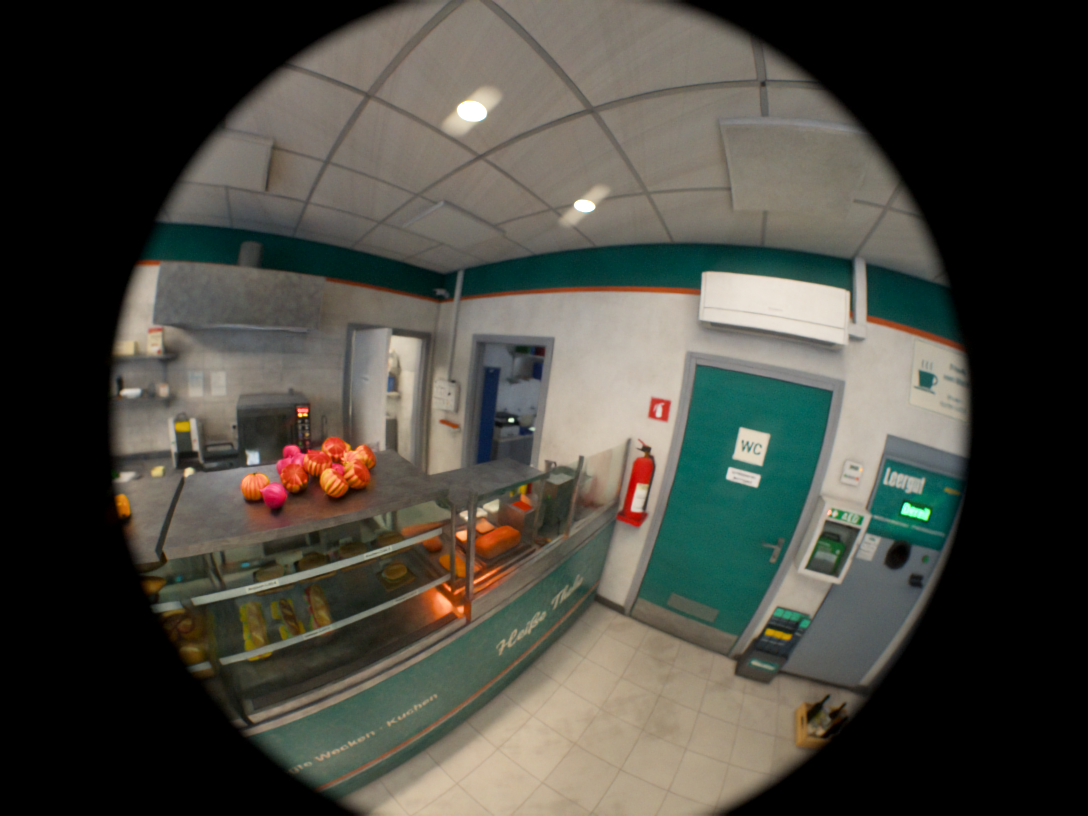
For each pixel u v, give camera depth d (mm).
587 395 2236
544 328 2446
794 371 1333
